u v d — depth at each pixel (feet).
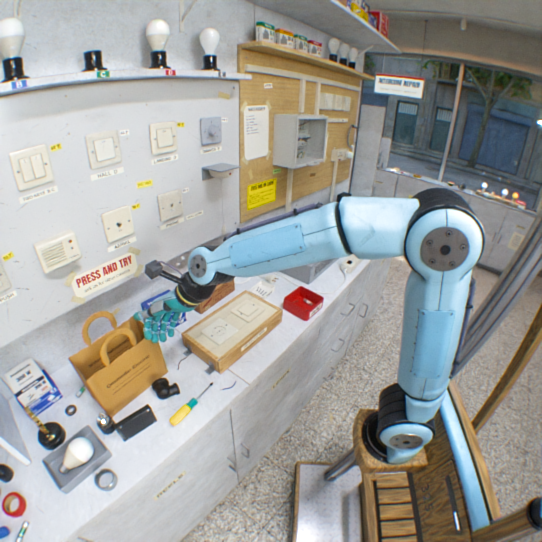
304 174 4.740
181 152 2.567
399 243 1.085
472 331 1.862
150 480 1.909
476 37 7.491
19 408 2.071
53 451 1.718
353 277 4.043
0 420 1.614
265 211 4.271
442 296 1.093
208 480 2.852
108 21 1.681
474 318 1.874
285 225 1.350
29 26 1.280
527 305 7.938
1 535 1.105
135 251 2.587
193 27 2.251
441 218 0.941
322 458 4.470
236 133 3.003
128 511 1.818
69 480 1.633
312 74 3.846
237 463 3.385
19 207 1.638
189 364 2.714
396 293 8.585
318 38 3.693
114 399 2.140
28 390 1.927
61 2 1.345
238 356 2.757
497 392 2.303
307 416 5.209
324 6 2.538
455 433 1.599
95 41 1.696
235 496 3.911
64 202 1.898
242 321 2.991
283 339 3.031
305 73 3.714
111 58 1.862
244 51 2.763
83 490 1.599
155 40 1.818
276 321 3.133
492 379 5.597
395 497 2.975
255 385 2.650
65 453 1.703
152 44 1.848
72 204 1.955
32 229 1.769
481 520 1.078
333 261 4.310
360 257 1.239
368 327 7.321
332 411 5.286
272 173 4.050
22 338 2.130
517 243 8.553
